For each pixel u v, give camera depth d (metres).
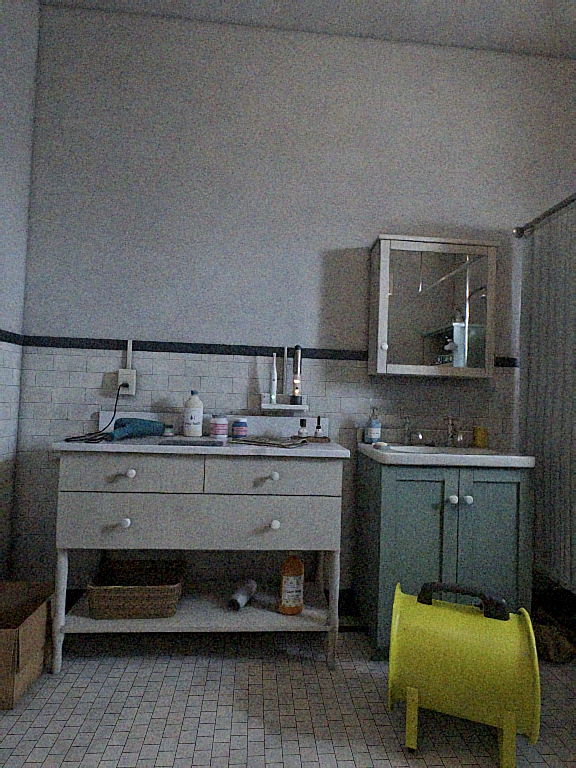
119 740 1.294
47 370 2.006
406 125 2.187
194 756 1.246
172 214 2.081
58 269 2.031
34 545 1.979
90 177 2.055
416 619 1.350
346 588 2.088
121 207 2.062
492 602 1.332
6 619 1.740
